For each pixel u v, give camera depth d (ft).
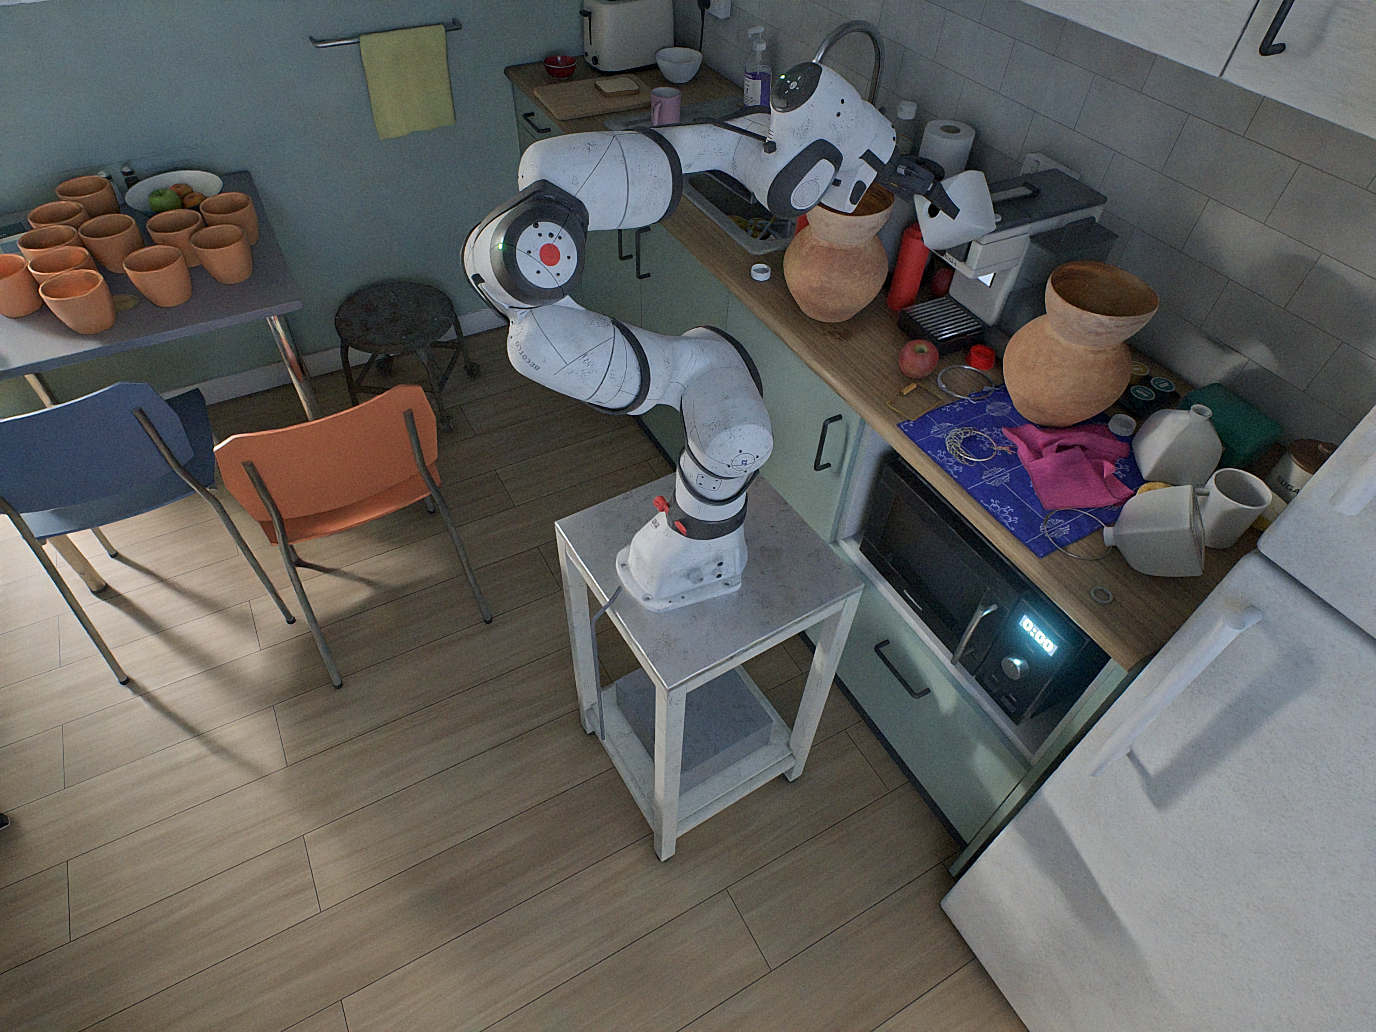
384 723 6.360
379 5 7.196
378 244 8.640
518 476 8.275
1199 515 3.773
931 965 5.312
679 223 5.998
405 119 7.713
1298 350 4.256
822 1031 5.038
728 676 5.811
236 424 8.673
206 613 7.010
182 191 6.844
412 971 5.191
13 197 6.833
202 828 5.762
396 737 6.283
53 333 5.694
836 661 4.876
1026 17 4.975
